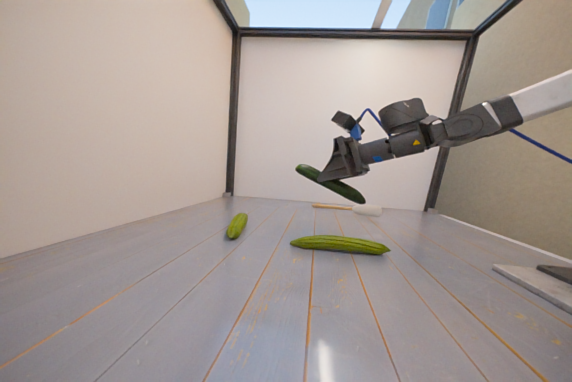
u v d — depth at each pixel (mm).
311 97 864
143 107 465
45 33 292
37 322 177
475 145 1146
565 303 248
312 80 851
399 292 259
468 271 336
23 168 288
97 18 352
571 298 258
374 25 756
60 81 315
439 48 787
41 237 318
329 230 509
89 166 371
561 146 731
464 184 1190
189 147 647
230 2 1384
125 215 456
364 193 923
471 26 1327
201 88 668
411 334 191
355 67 827
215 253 335
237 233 400
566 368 169
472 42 749
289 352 164
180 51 554
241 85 881
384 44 801
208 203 754
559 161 731
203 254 329
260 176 952
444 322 210
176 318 192
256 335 178
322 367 154
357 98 848
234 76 854
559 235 700
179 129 591
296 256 345
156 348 160
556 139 750
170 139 561
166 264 289
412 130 331
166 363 149
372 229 544
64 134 329
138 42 432
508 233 883
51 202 324
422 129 322
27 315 183
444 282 295
